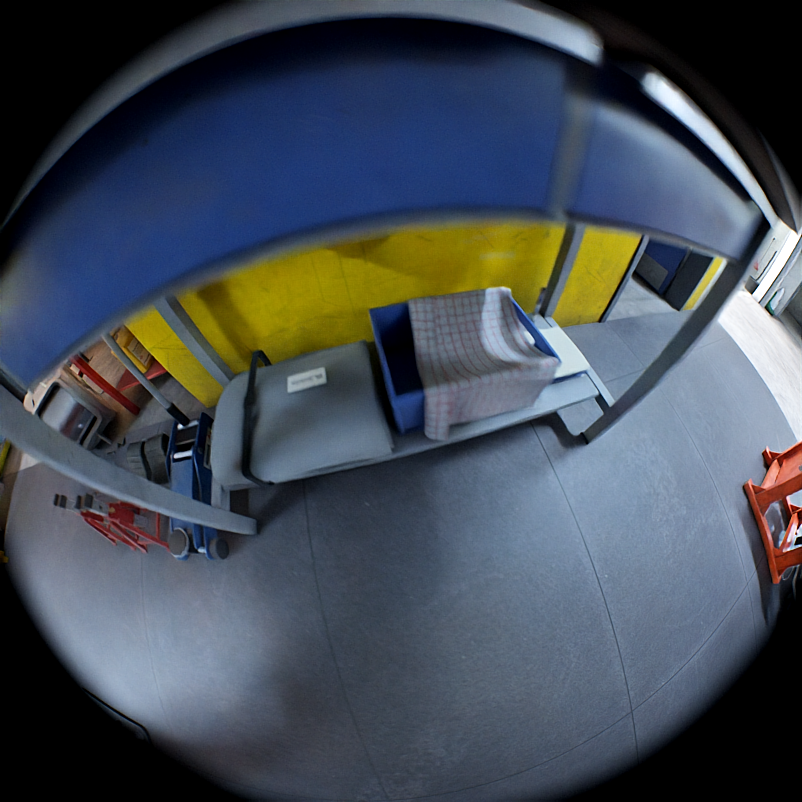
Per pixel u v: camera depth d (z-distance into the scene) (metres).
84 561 0.458
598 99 0.061
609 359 0.975
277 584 0.567
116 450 0.800
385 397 0.697
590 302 0.983
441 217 0.123
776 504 0.403
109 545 0.539
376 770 0.220
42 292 0.053
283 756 0.218
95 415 0.714
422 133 0.083
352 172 0.093
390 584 0.577
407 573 0.593
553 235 0.675
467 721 0.326
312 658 0.447
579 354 0.699
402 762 0.243
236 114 0.054
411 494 0.719
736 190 0.083
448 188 0.109
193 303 0.564
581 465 0.726
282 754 0.223
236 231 0.098
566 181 0.109
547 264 0.772
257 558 0.607
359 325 0.824
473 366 0.605
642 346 1.020
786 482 0.297
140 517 0.555
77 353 0.097
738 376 0.876
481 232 0.639
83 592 0.370
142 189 0.058
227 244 0.101
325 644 0.475
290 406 0.574
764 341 1.098
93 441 0.730
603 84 0.052
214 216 0.087
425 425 0.579
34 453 0.111
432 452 0.790
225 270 0.112
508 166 0.101
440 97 0.068
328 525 0.672
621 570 0.516
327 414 0.557
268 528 0.662
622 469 0.698
